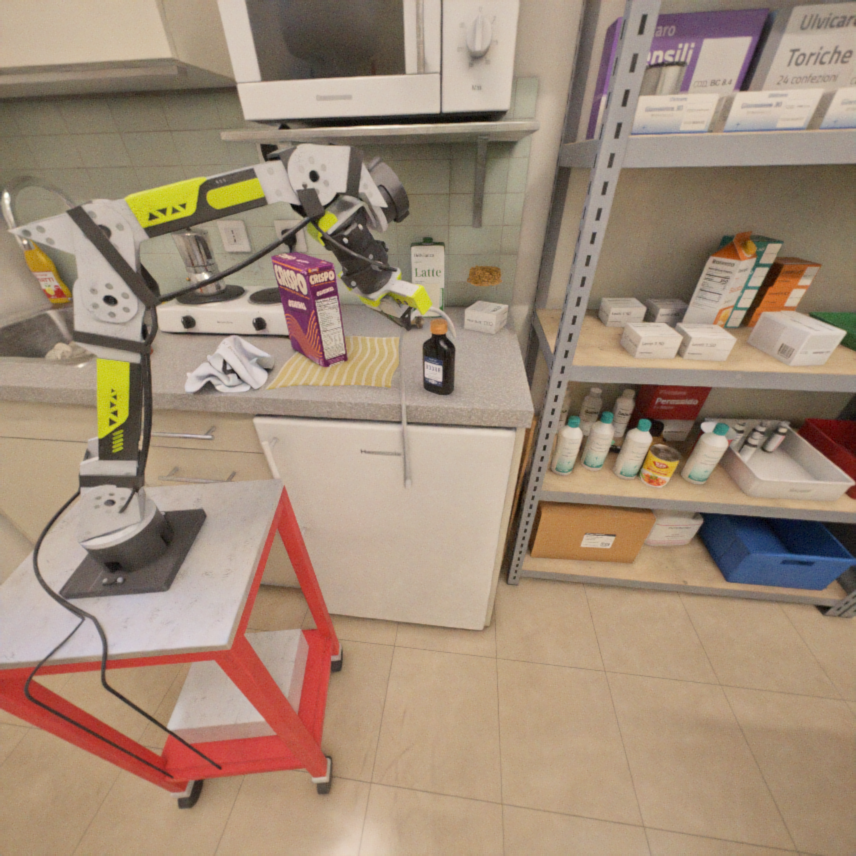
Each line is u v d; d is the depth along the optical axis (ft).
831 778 3.020
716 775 3.048
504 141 2.967
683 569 4.213
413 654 3.842
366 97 1.983
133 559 1.687
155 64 2.293
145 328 1.418
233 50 1.935
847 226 3.050
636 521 3.855
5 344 3.564
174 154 3.294
